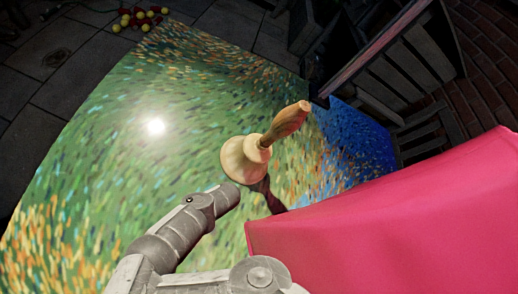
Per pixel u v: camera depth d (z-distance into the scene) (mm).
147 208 202
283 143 339
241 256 219
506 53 489
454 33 542
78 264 136
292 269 139
